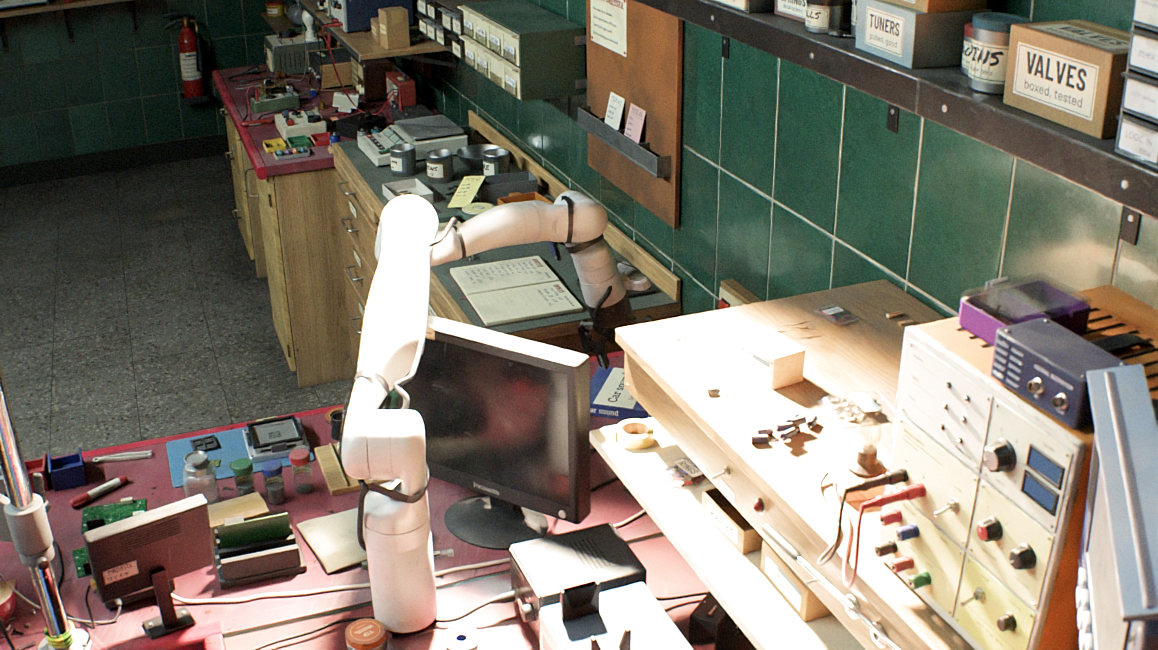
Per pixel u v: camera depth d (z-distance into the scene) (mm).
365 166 3427
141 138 6313
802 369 1494
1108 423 746
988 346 1013
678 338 1613
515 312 2467
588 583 1494
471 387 1788
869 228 1817
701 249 2392
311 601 1722
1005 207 1507
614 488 1990
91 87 6101
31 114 6036
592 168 2846
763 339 1511
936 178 1636
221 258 5106
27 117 6033
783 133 2011
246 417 3834
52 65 5977
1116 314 1067
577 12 2806
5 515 1511
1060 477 877
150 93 6234
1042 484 898
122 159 6318
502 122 3510
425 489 1577
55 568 1787
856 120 1797
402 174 3322
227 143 6504
